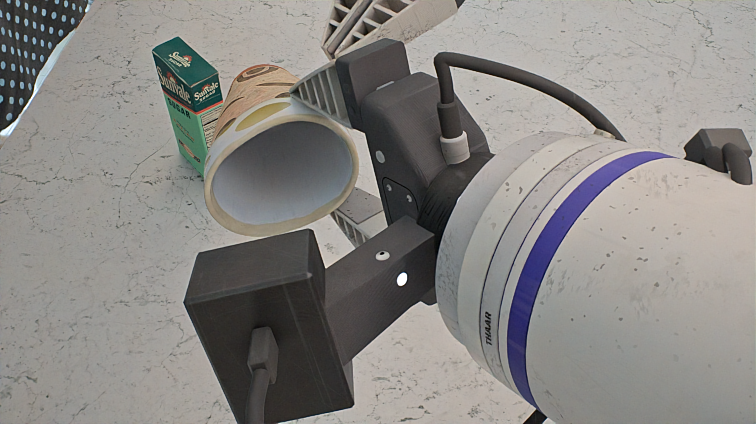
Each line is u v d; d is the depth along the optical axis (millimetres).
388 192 318
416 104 298
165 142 972
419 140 292
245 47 1111
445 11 439
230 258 257
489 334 232
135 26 1143
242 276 245
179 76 794
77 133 981
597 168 223
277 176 447
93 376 745
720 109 1030
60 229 871
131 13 1165
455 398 734
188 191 914
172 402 727
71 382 740
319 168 436
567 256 207
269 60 1090
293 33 1136
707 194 198
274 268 245
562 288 205
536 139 256
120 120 999
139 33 1131
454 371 754
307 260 245
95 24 1145
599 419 198
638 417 184
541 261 212
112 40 1118
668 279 183
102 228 873
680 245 186
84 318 790
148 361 757
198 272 254
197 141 860
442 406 728
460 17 1170
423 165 289
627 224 200
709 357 169
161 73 839
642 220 198
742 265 174
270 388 262
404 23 430
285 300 242
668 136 992
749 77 1078
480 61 271
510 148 254
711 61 1103
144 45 1111
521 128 999
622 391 187
